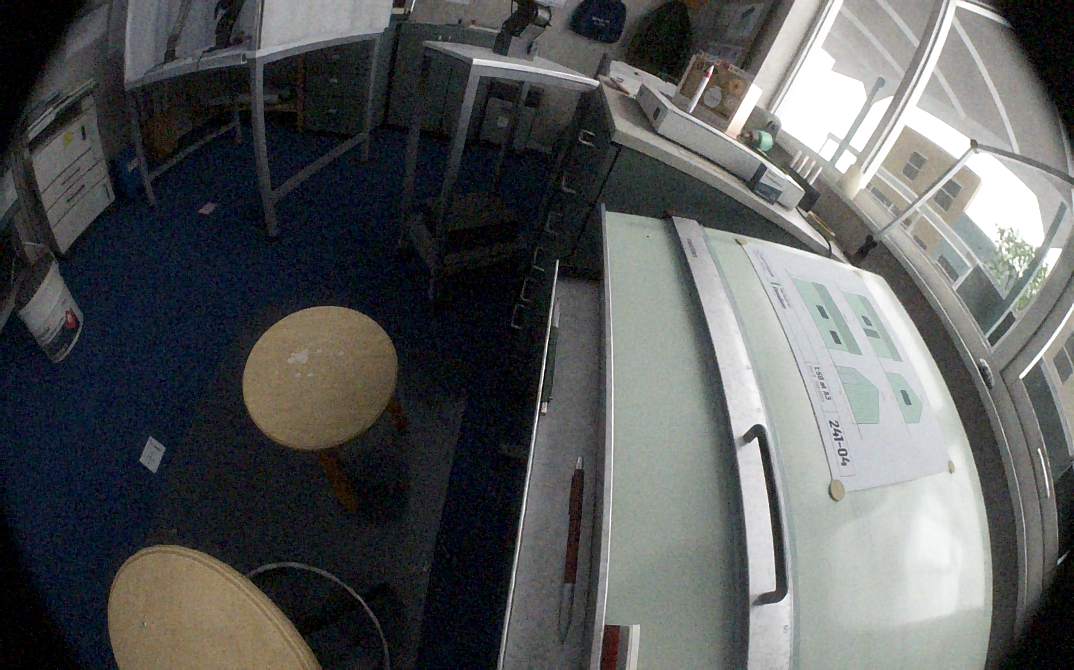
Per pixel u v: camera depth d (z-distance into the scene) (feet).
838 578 0.590
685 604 0.624
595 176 1.884
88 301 2.207
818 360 1.119
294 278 3.946
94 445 1.520
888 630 0.412
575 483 0.882
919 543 0.570
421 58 2.650
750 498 0.756
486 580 2.629
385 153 6.611
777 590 0.532
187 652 0.375
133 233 3.232
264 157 3.235
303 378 1.797
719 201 1.844
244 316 3.363
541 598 0.701
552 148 7.986
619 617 0.616
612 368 1.027
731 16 4.517
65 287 1.530
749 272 1.472
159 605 0.420
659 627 0.592
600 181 1.895
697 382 1.051
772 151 3.437
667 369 1.082
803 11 2.593
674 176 1.787
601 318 1.267
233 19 1.860
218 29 1.825
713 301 1.253
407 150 3.483
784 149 3.120
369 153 6.464
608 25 5.647
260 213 4.473
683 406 0.992
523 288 3.524
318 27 2.713
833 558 0.635
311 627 0.954
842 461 0.833
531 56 2.678
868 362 1.118
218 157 5.160
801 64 3.241
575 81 2.742
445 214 3.231
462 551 2.739
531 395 3.771
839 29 6.194
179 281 3.219
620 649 0.535
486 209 4.198
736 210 1.862
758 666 0.458
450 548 2.725
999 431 0.616
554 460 0.949
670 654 0.543
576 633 0.641
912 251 1.780
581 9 5.576
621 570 0.691
